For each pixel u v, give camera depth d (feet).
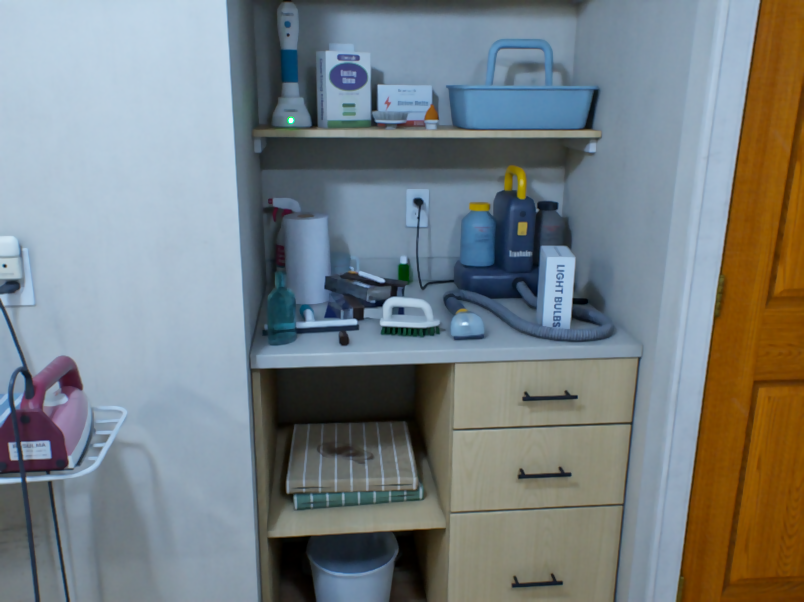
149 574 5.543
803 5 4.876
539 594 6.242
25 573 5.428
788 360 5.615
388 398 7.848
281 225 6.866
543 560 6.150
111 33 4.476
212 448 5.311
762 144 5.112
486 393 5.662
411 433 7.575
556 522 6.059
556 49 7.015
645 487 5.800
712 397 5.635
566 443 5.861
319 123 6.537
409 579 7.619
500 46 6.452
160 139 4.675
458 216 7.369
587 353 5.636
